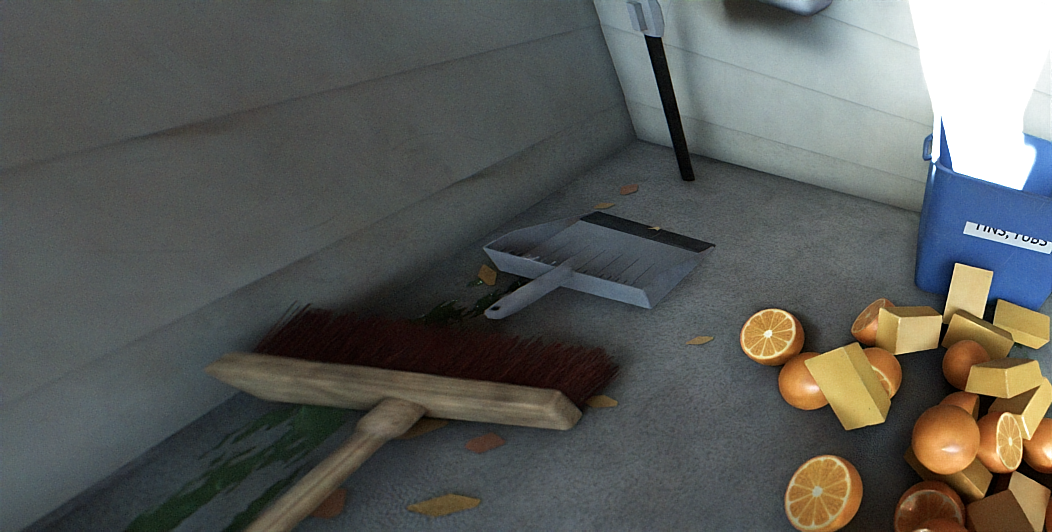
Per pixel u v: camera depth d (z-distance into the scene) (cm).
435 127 57.0
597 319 62.6
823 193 106.8
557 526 44.2
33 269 32.2
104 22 33.1
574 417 50.1
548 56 71.9
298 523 36.7
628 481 49.0
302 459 41.9
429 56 54.6
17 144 30.6
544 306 61.5
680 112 93.9
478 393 44.6
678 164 90.4
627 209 81.1
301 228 46.0
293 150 44.5
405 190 54.8
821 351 71.0
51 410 34.1
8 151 30.4
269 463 40.9
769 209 95.0
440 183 58.7
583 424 51.9
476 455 46.4
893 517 55.2
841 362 55.9
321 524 39.1
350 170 49.2
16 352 32.1
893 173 105.3
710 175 97.5
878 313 69.1
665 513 47.9
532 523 43.7
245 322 43.6
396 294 56.2
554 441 49.6
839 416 61.1
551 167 77.0
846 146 100.1
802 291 79.7
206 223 39.7
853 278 86.9
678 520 47.8
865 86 89.9
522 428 49.6
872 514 54.7
